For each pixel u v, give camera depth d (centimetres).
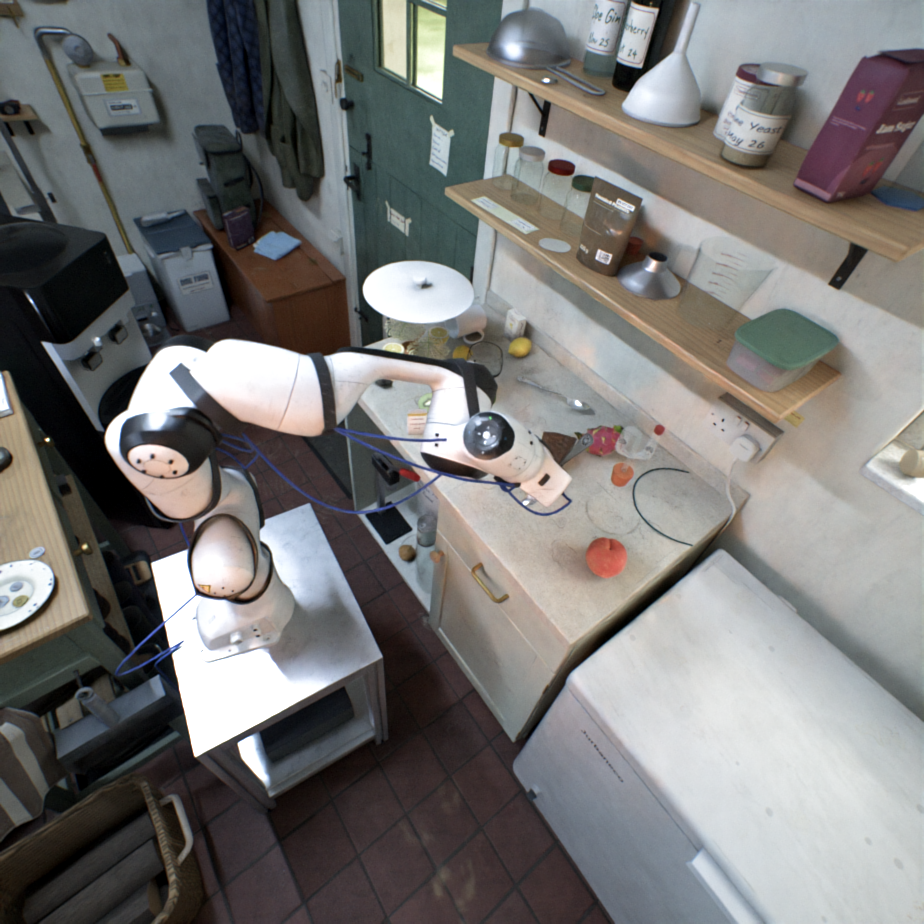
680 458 138.9
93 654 111.2
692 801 93.2
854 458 105.5
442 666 187.8
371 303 129.0
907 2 76.2
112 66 229.8
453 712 178.2
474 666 165.3
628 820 111.4
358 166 213.4
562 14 117.3
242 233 265.4
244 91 243.2
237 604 109.9
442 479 128.3
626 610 122.9
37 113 233.1
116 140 254.0
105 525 187.6
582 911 148.5
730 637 113.7
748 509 130.1
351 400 74.2
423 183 183.2
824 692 108.0
